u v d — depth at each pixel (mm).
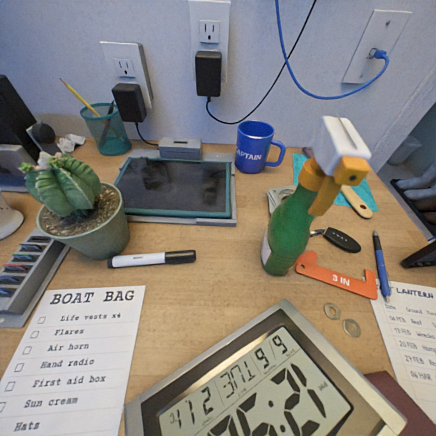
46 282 283
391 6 347
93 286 286
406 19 354
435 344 255
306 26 369
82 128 535
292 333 230
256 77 434
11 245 323
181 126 524
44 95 473
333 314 274
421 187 1817
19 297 250
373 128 515
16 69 434
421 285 307
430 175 1718
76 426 196
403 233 373
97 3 353
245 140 408
